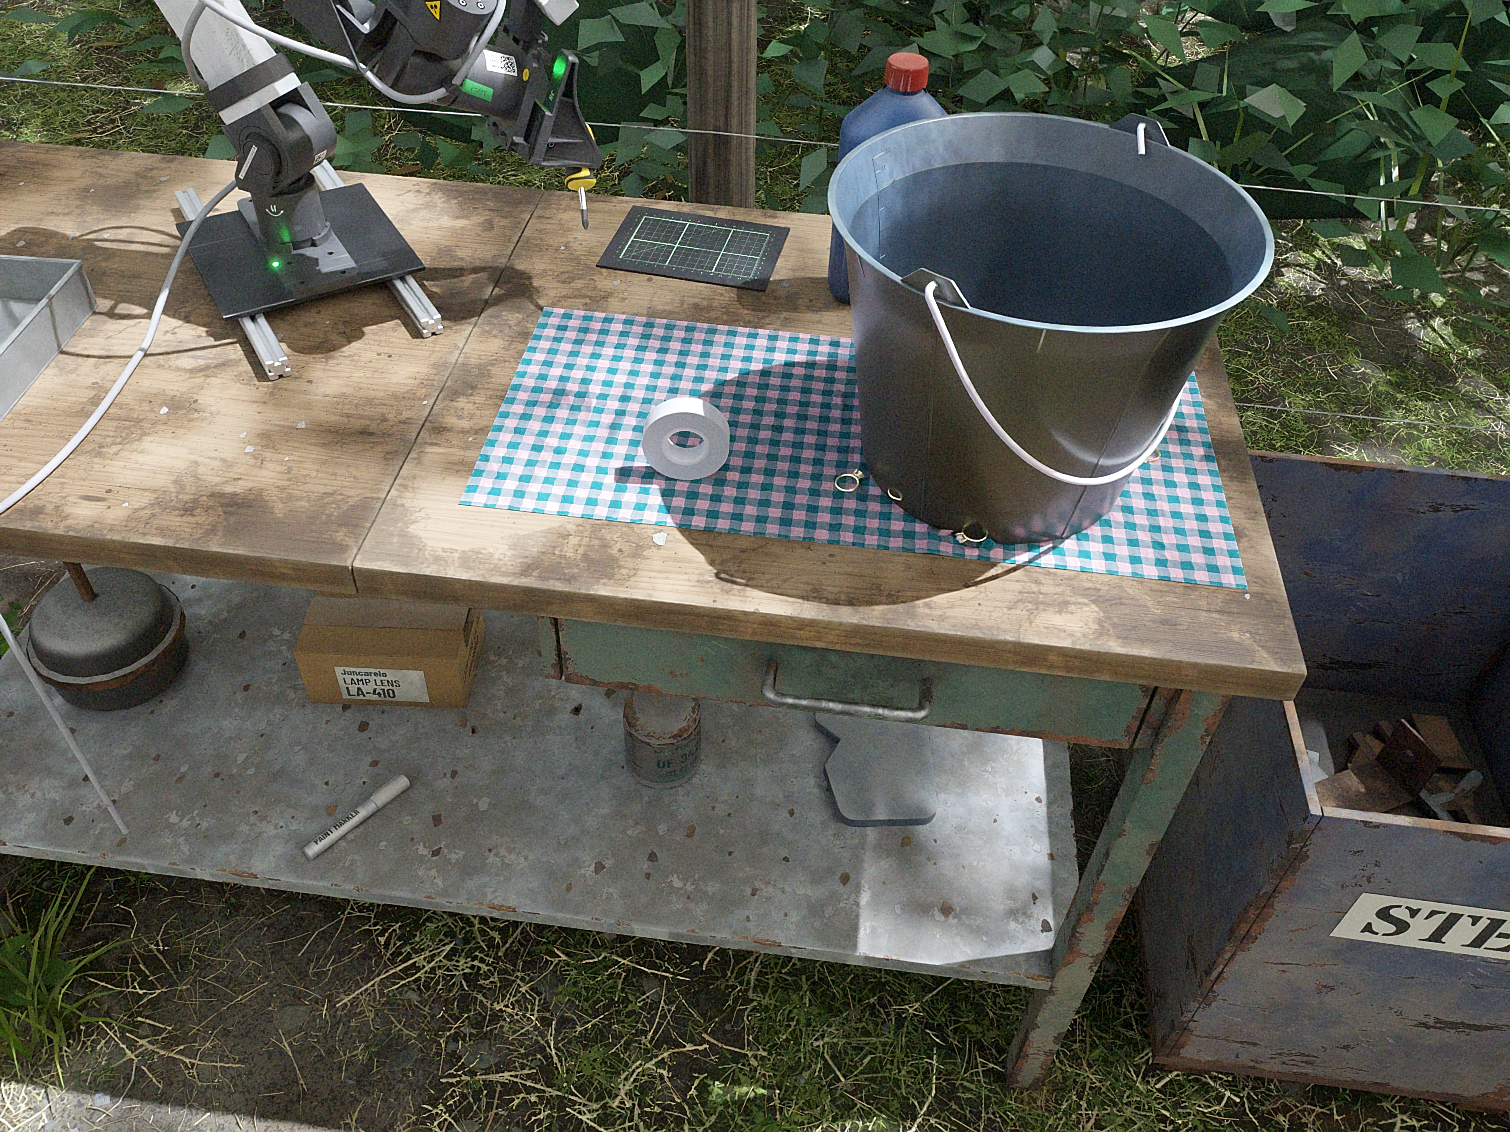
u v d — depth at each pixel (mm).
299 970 1589
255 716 1529
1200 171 946
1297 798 1132
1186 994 1383
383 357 1130
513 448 1040
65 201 1316
